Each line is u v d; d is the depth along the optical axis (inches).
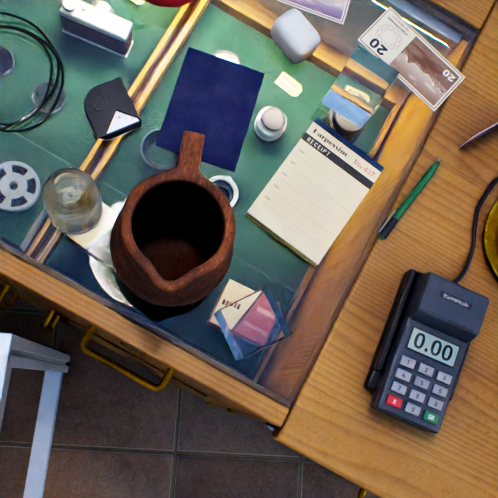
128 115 32.70
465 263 35.01
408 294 33.48
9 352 33.44
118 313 32.20
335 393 32.78
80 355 66.11
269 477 67.04
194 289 27.63
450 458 33.16
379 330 33.67
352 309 33.63
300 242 33.32
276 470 67.26
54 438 64.45
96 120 32.27
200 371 31.93
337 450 32.34
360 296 33.81
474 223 35.28
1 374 33.12
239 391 32.07
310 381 32.69
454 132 36.17
